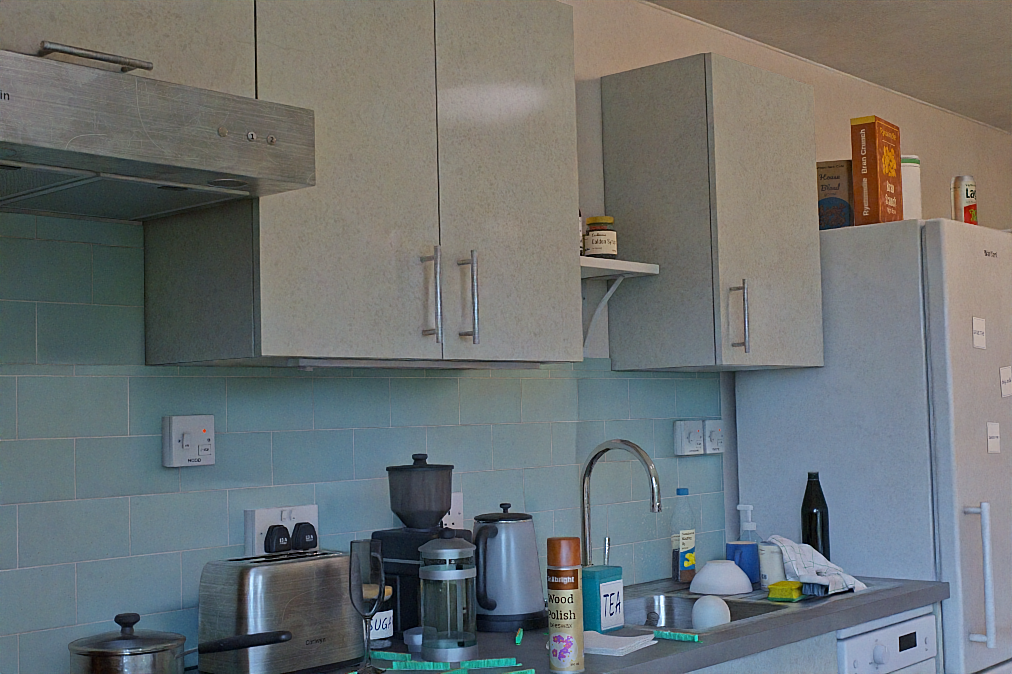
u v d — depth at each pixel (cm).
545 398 304.8
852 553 334.2
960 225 327.6
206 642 198.1
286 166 194.4
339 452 258.2
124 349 224.4
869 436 332.0
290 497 248.7
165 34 196.8
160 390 229.2
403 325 229.4
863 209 341.1
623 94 323.6
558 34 265.7
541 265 257.7
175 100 180.7
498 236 248.9
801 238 333.1
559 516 306.1
